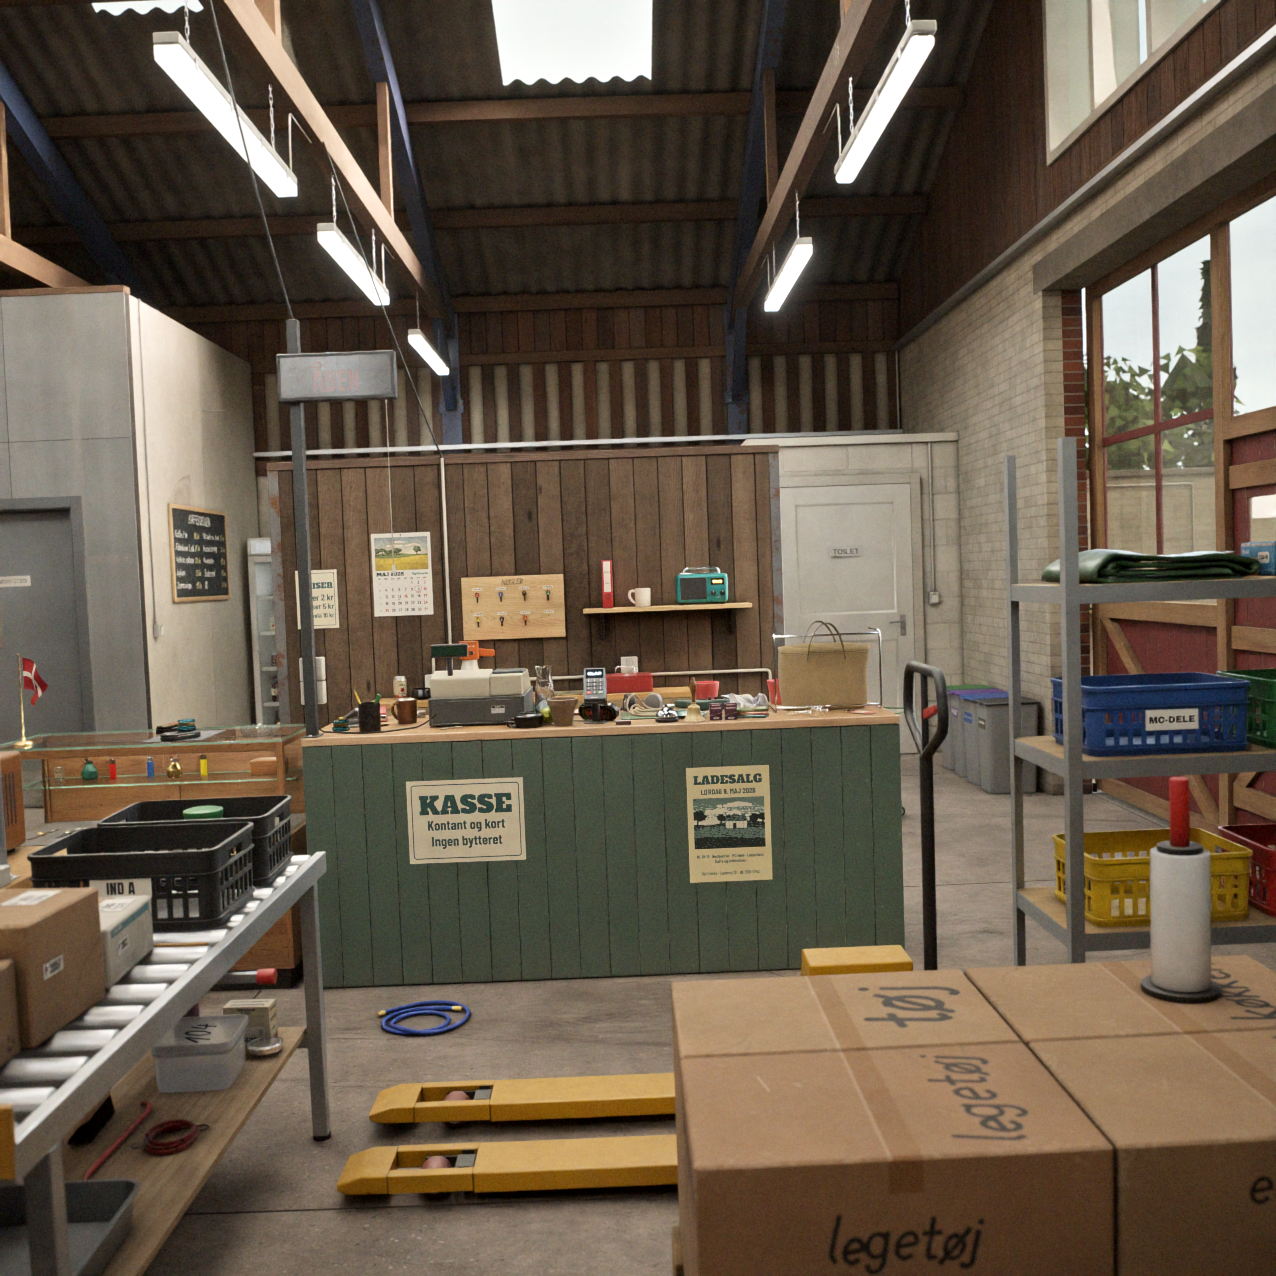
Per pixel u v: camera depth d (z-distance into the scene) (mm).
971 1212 1684
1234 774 5993
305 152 9301
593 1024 4028
